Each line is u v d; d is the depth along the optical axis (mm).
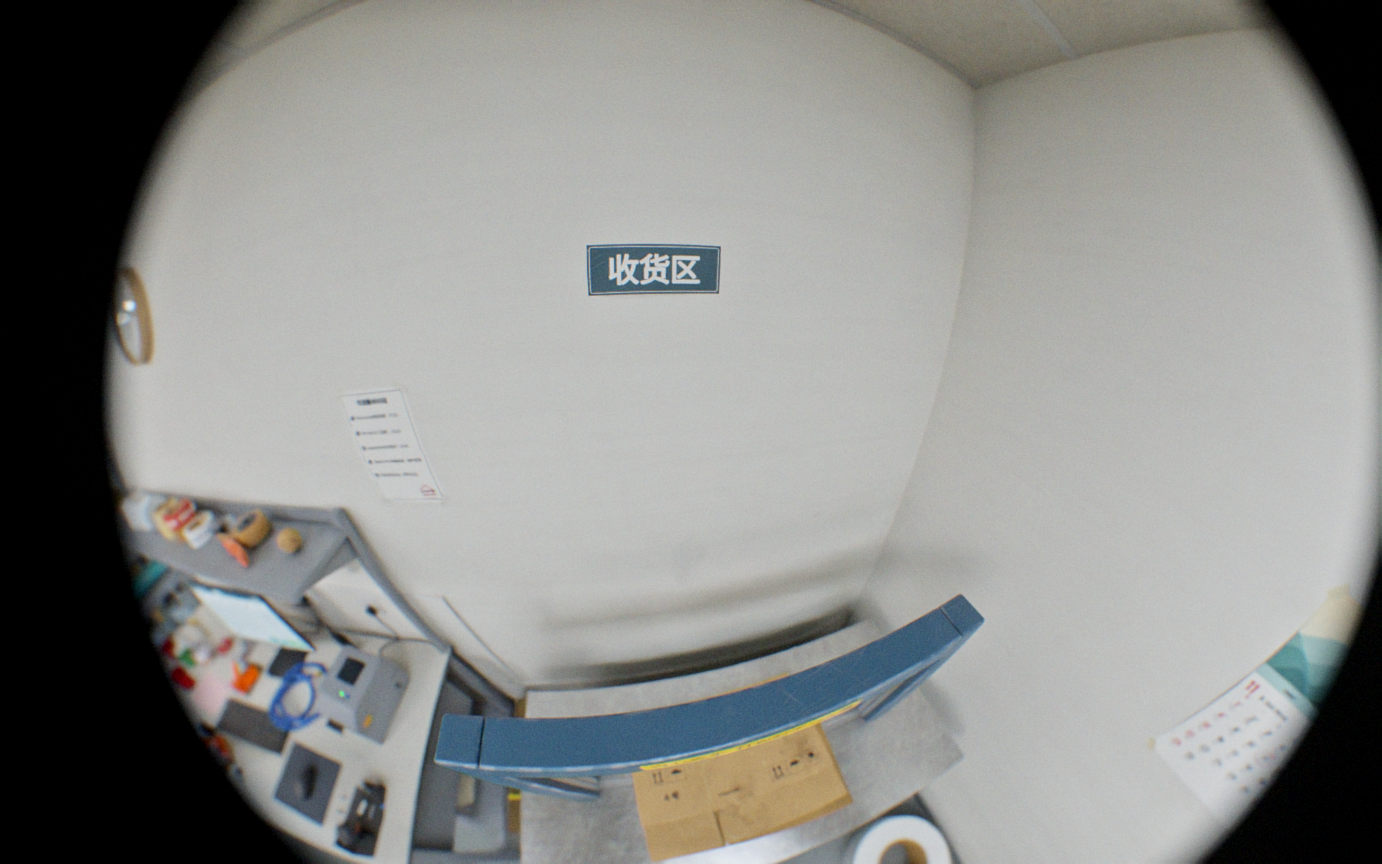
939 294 740
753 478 773
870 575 1200
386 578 497
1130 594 321
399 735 326
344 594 478
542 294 471
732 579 917
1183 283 250
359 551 430
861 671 384
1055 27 230
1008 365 641
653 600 853
